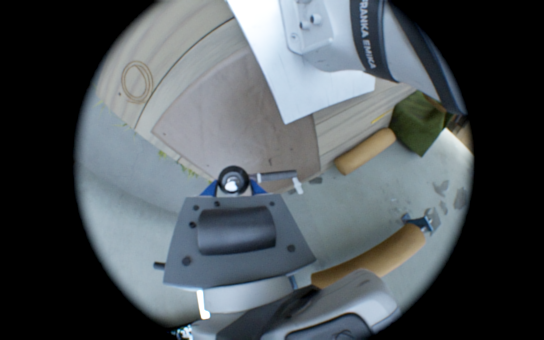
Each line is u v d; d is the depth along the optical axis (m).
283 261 0.062
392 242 0.165
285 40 0.115
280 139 0.292
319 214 0.420
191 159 0.258
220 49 0.116
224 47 0.115
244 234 0.066
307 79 0.174
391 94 0.239
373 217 0.304
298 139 0.307
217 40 0.103
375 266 0.148
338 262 0.278
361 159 0.357
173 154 0.229
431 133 0.159
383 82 0.203
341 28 0.055
